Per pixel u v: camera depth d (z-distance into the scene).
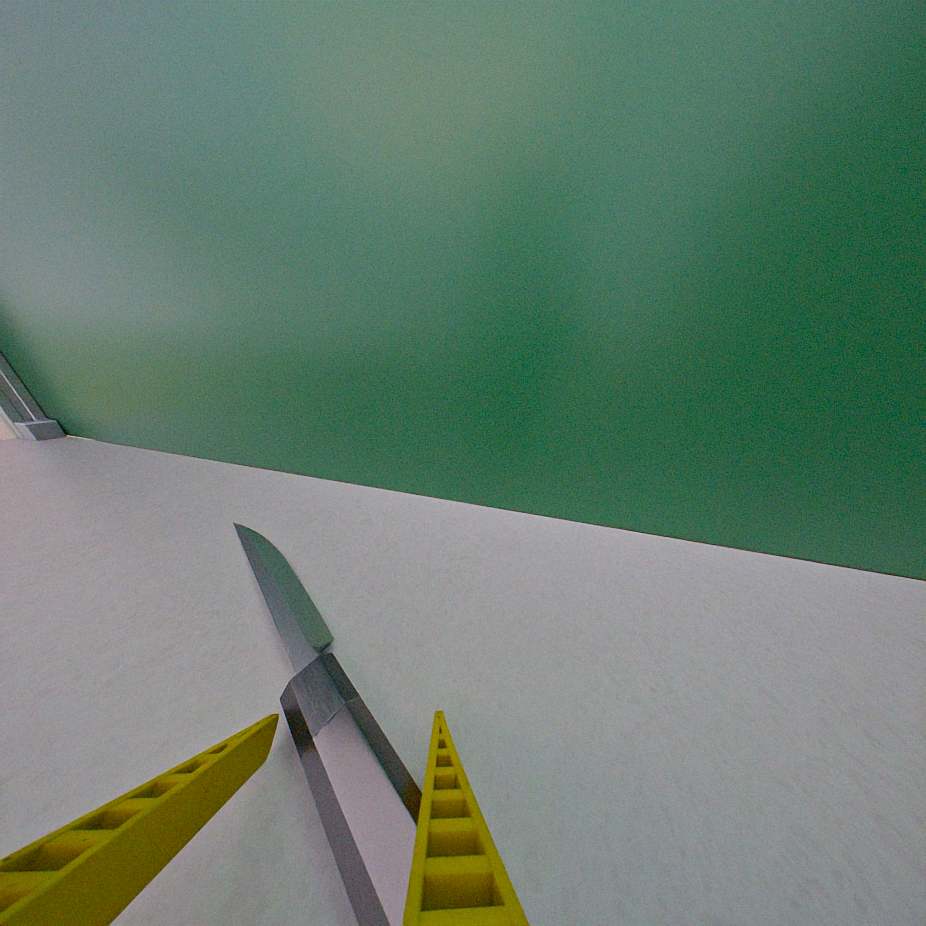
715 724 0.118
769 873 0.082
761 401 0.187
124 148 0.230
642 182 0.157
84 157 0.243
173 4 0.178
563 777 0.101
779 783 0.101
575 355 0.207
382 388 0.265
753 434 0.197
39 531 0.225
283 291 0.249
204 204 0.233
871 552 0.209
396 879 0.069
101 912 0.052
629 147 0.152
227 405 0.335
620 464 0.234
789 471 0.201
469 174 0.177
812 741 0.113
